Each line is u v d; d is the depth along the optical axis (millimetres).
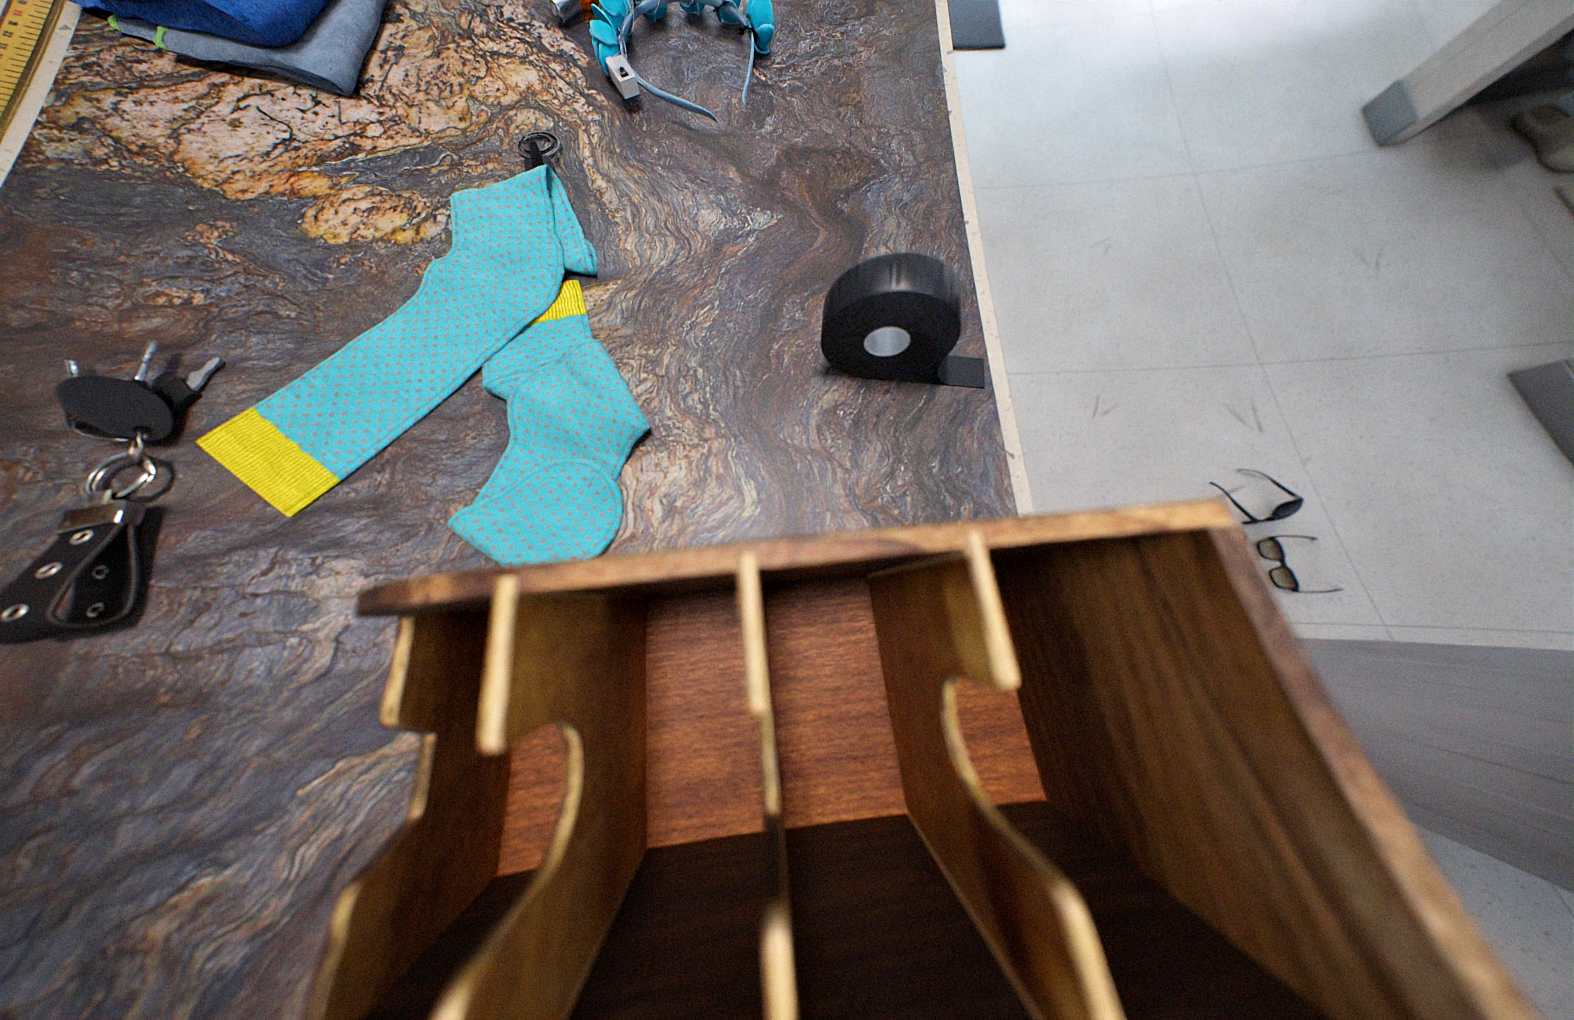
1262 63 1684
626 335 294
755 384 285
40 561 232
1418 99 1520
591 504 255
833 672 230
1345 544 1195
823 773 216
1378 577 1173
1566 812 694
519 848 206
